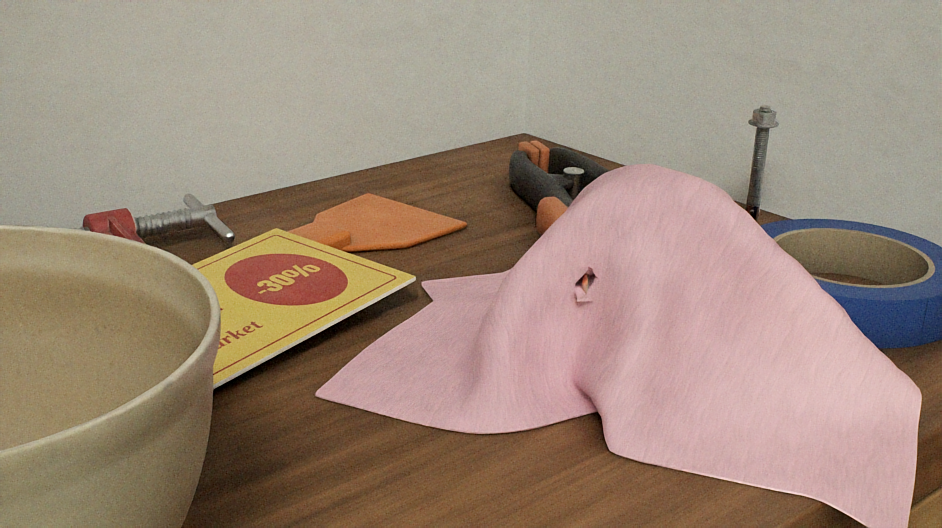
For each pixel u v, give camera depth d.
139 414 0.292
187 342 0.373
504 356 0.506
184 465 0.322
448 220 0.712
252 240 0.640
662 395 0.493
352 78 0.787
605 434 0.483
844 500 0.455
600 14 0.827
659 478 0.464
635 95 0.821
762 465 0.472
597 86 0.845
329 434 0.487
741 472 0.467
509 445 0.483
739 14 0.743
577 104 0.863
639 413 0.484
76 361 0.408
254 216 0.720
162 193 0.717
